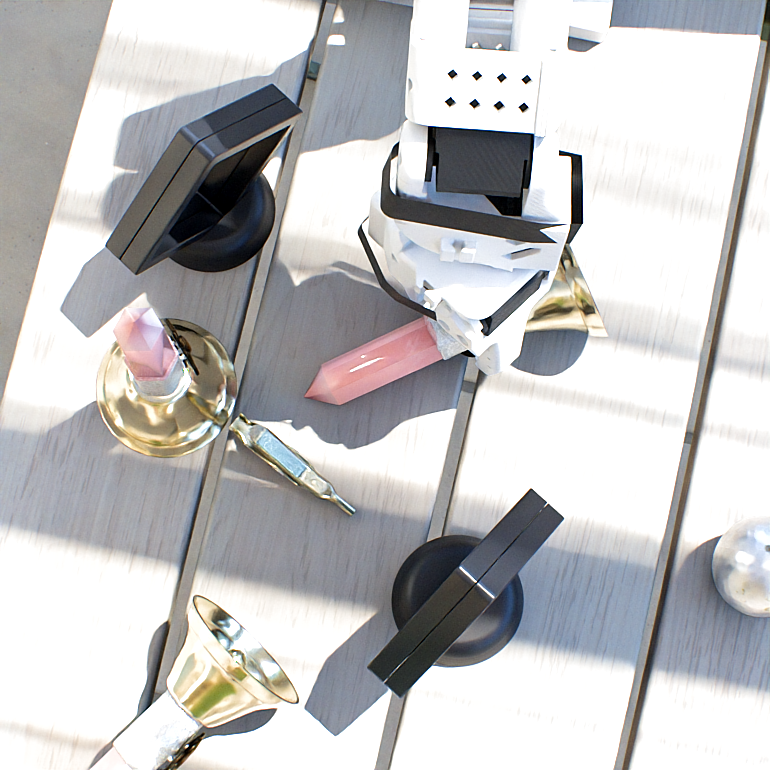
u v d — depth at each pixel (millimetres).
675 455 816
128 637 795
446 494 1555
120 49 839
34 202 1587
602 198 834
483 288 717
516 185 653
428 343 794
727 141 840
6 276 1575
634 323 825
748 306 828
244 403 813
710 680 800
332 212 829
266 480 808
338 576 802
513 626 792
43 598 796
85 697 790
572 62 844
